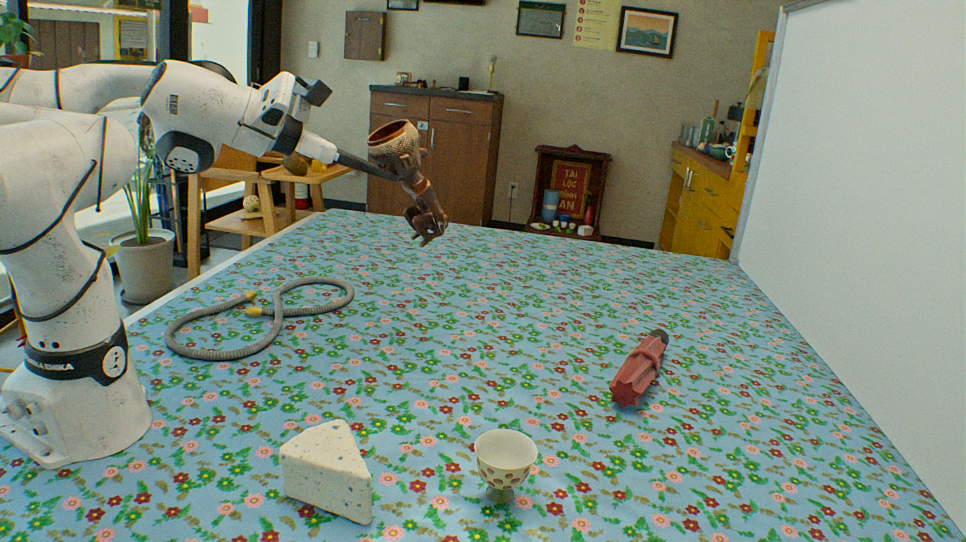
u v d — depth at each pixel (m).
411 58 3.857
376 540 0.512
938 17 0.699
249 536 0.491
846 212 0.974
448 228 1.611
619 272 1.384
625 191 3.948
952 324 0.639
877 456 0.700
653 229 4.010
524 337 0.980
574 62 3.698
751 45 3.462
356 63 3.927
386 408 0.730
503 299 1.139
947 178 0.678
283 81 0.664
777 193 1.327
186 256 3.012
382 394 0.761
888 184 0.836
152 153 2.157
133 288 2.359
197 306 0.951
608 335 1.022
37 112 0.492
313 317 0.966
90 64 0.670
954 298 0.642
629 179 3.914
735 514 0.586
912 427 0.690
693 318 1.141
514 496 0.594
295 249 1.303
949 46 0.674
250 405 0.695
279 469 0.589
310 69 3.993
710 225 2.563
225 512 0.514
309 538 0.502
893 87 0.831
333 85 4.010
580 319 1.080
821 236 1.069
